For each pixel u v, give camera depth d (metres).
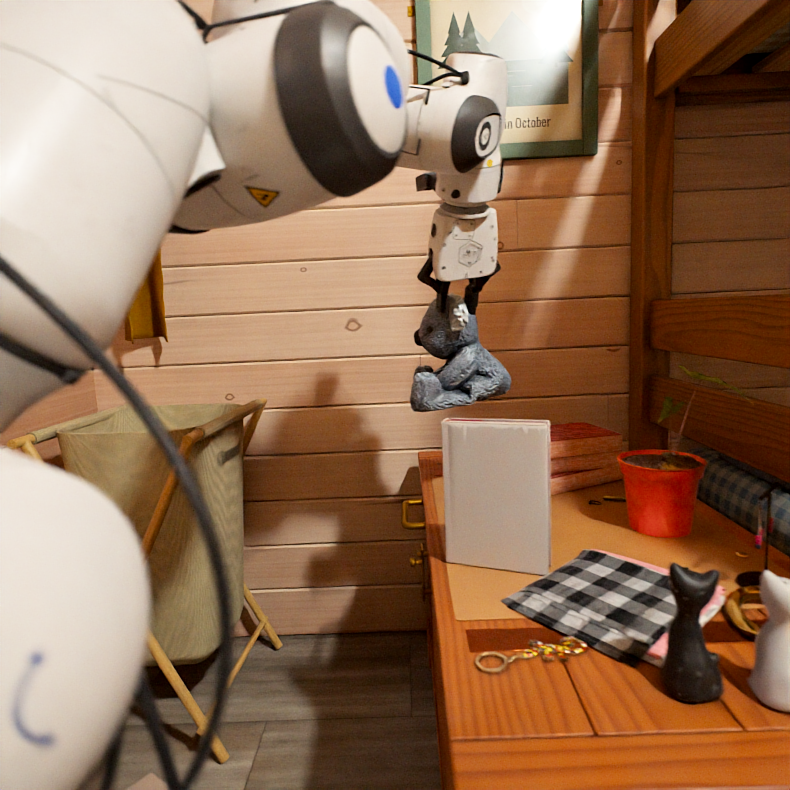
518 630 0.605
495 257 0.871
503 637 0.593
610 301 1.387
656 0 1.211
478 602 0.666
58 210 0.206
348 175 0.333
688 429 1.146
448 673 0.540
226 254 1.384
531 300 1.403
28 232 0.197
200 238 1.379
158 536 1.083
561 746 0.444
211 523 0.189
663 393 1.250
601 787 0.405
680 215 1.358
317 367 1.419
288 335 1.409
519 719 0.476
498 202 1.359
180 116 0.263
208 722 0.202
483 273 0.877
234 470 1.224
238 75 0.314
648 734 0.455
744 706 0.479
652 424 1.337
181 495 1.071
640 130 1.263
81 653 0.129
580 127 1.324
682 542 0.804
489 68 0.697
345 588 1.500
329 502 1.466
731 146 1.335
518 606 0.646
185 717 1.226
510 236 1.369
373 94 0.314
